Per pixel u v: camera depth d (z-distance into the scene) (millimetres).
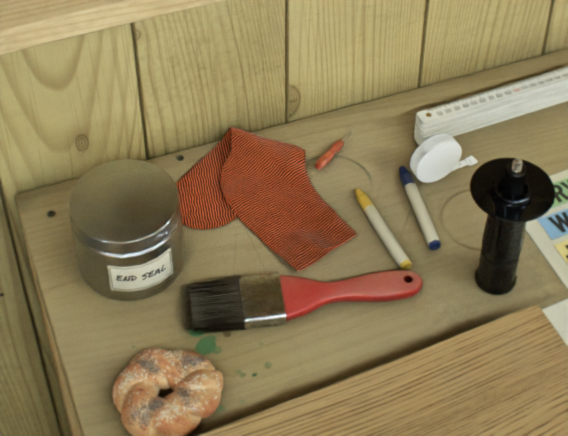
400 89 1347
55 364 1386
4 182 1238
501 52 1363
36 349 1434
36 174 1246
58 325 1136
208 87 1247
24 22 809
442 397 1032
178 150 1293
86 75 1181
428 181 1248
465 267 1178
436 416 1019
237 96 1269
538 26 1355
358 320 1137
